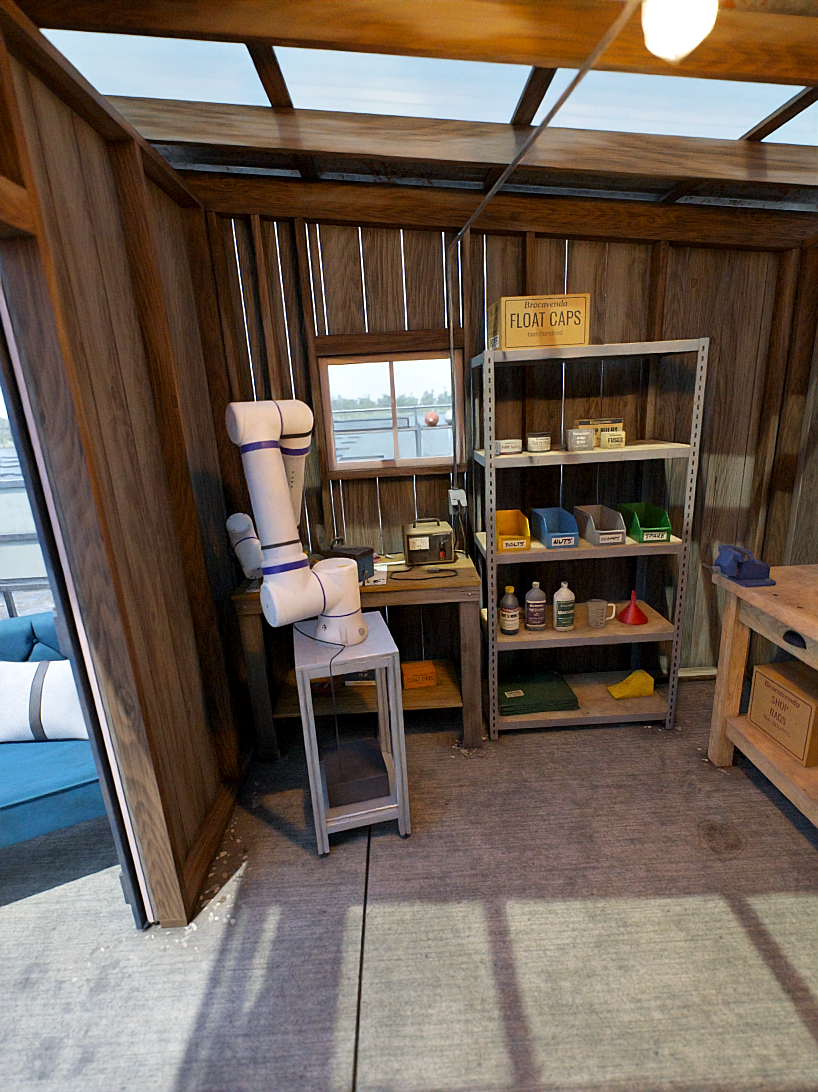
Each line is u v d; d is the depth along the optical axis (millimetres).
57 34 1503
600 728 2640
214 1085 1331
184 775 1986
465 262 2400
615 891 1782
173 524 2019
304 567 1787
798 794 1868
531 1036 1394
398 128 1795
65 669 1973
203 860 1952
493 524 2299
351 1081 1323
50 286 1230
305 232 2394
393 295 2511
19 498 3061
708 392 2665
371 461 2694
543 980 1525
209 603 2122
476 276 2497
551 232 2375
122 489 1664
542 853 1945
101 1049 1420
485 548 2445
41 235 1209
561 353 2118
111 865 2000
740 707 2745
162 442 1948
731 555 2004
